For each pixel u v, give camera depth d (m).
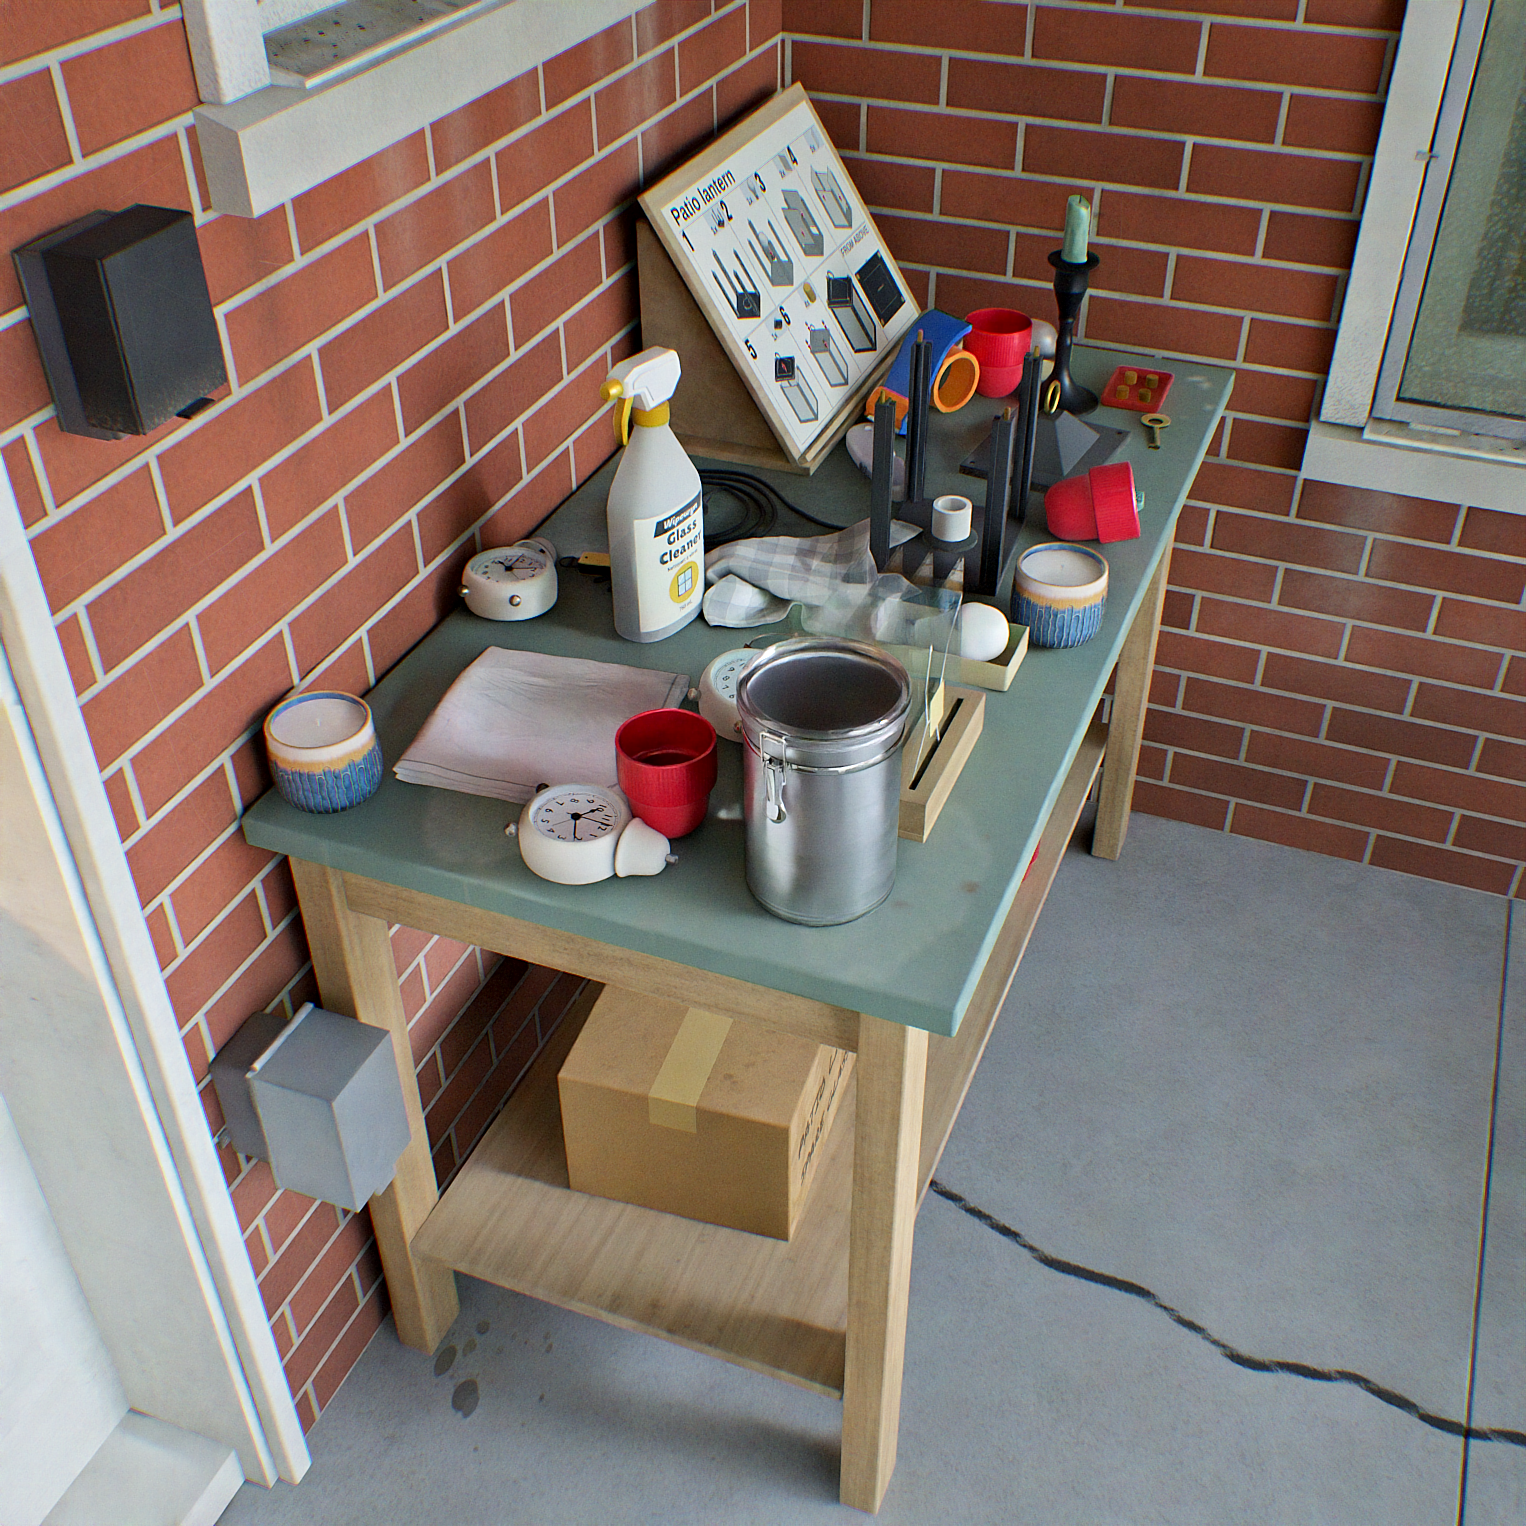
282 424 1.354
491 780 1.435
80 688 1.205
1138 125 2.036
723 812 1.415
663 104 1.862
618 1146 1.727
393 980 1.584
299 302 1.339
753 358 1.857
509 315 1.652
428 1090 1.870
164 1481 1.683
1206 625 2.392
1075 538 1.752
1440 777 2.396
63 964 1.300
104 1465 1.696
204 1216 1.477
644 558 1.558
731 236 1.881
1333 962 2.363
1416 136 1.914
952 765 1.422
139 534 1.226
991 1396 1.828
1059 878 2.502
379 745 1.424
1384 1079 2.191
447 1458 1.768
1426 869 2.492
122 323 1.058
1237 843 2.568
